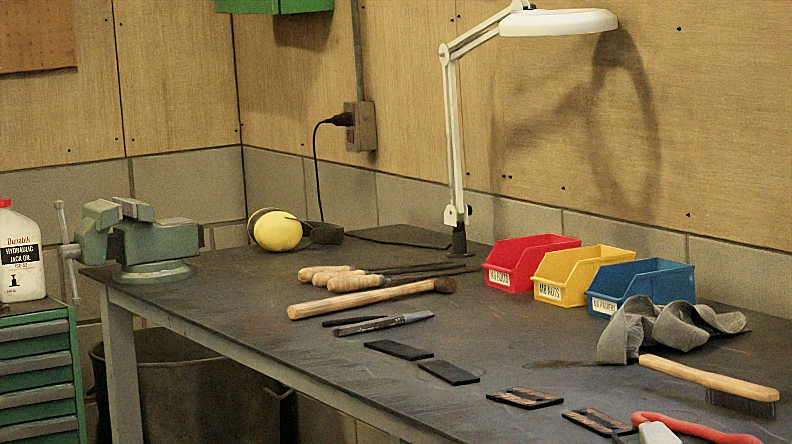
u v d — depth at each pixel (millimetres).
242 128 4978
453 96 3663
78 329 4860
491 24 3500
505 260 3423
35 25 4701
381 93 4208
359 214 4394
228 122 4974
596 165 3449
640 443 2348
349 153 4399
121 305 3742
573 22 3193
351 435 4593
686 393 2571
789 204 2960
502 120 3737
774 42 2942
